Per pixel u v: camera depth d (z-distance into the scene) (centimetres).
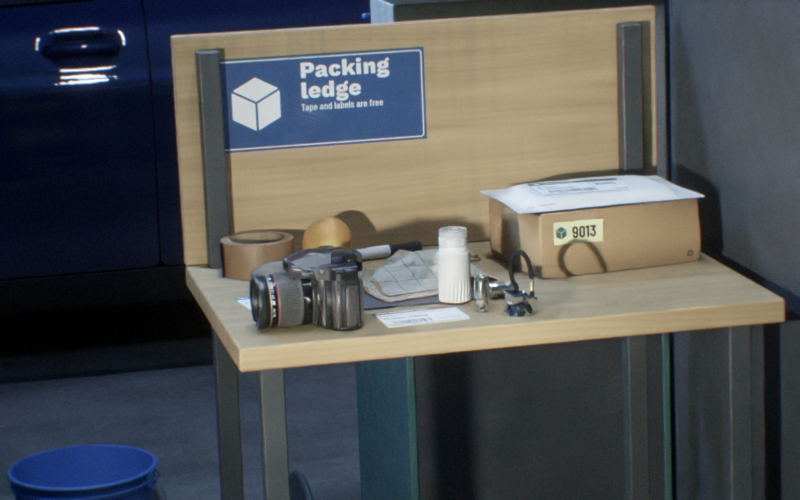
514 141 329.9
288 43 320.1
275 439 283.5
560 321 284.4
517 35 327.0
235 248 312.3
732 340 294.1
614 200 308.6
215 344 323.1
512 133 329.6
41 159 609.5
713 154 320.7
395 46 323.5
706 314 288.4
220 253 315.2
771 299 290.3
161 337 660.4
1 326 681.4
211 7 618.3
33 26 608.2
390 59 323.7
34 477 461.5
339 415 574.1
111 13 613.2
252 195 323.1
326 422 568.5
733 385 295.3
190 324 674.0
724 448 299.2
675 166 336.9
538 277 306.8
